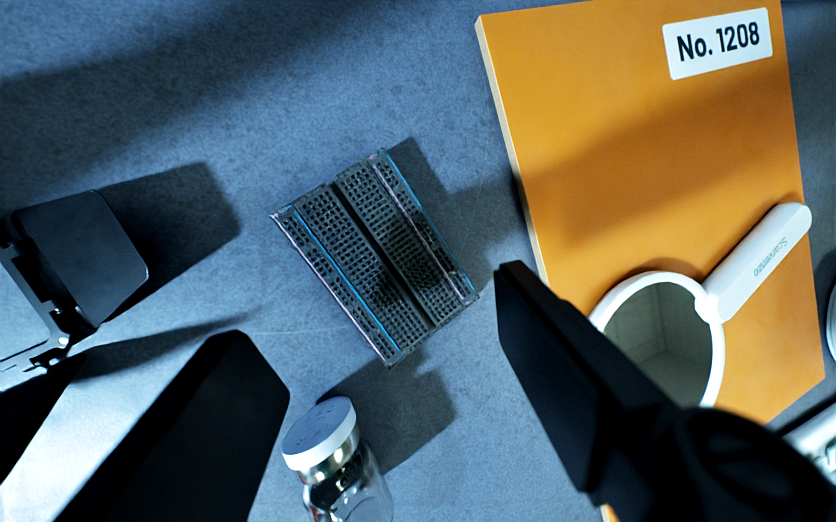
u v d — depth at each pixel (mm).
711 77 156
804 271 190
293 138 104
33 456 88
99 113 88
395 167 106
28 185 85
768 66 169
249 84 99
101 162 89
